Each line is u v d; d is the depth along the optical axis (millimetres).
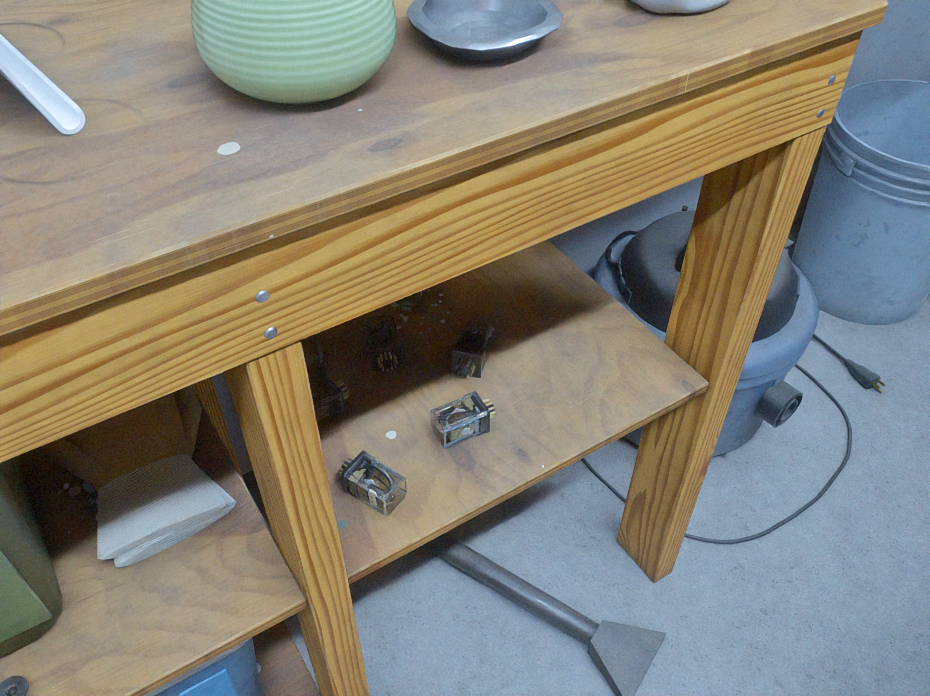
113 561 777
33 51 583
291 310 511
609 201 616
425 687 1131
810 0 641
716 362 912
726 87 608
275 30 472
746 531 1302
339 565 726
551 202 581
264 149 494
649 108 576
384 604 1216
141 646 719
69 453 806
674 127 604
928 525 1309
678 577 1246
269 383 542
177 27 609
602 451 1412
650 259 1247
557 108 527
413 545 796
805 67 646
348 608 782
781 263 1238
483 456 862
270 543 790
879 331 1615
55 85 518
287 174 476
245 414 620
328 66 490
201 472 809
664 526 1145
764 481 1368
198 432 885
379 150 493
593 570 1254
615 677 1114
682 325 938
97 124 514
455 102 533
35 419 458
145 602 748
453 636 1181
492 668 1149
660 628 1190
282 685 1056
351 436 881
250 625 733
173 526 772
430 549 1255
